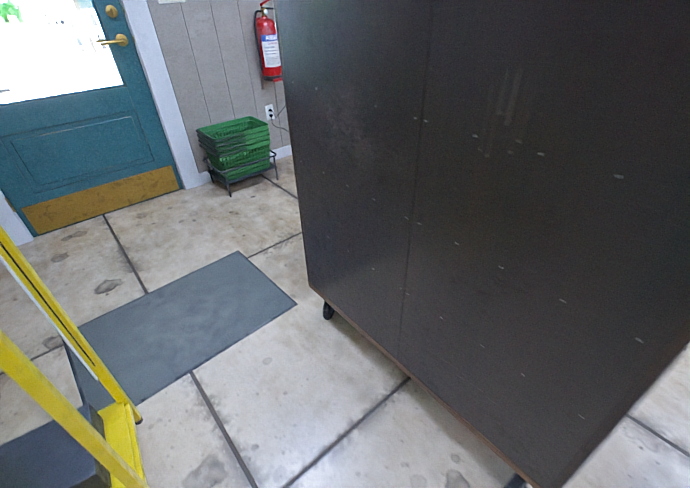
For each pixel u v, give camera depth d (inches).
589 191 21.71
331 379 55.02
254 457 46.31
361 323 53.13
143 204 100.02
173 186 104.15
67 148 84.14
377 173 36.27
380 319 48.19
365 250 43.99
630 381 24.65
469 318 34.57
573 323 26.19
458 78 25.26
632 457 45.19
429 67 26.69
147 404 52.51
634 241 20.95
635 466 44.36
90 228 90.85
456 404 42.45
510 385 34.00
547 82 21.04
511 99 23.04
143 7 80.86
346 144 38.24
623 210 20.73
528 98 22.22
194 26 89.62
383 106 31.87
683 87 16.75
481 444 46.89
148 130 93.42
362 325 53.15
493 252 29.13
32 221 85.93
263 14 94.91
